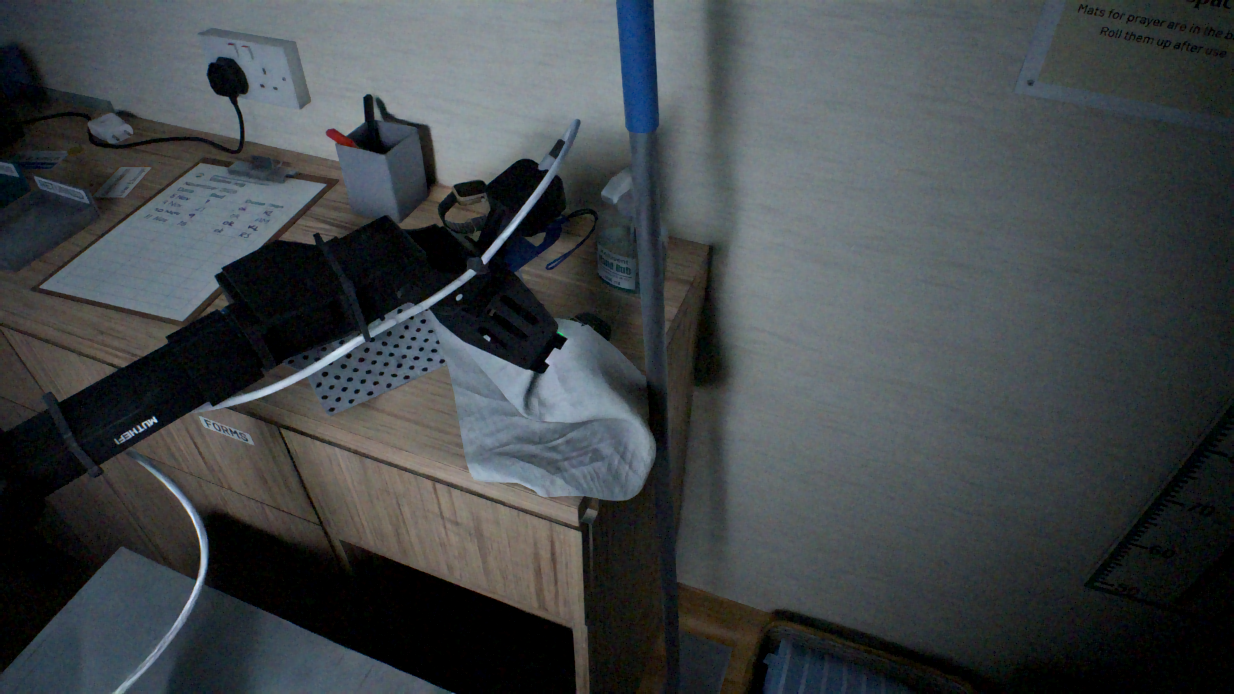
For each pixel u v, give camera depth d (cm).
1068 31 66.0
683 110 85.0
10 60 121.5
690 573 146.5
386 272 47.3
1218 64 63.2
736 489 124.9
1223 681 112.9
